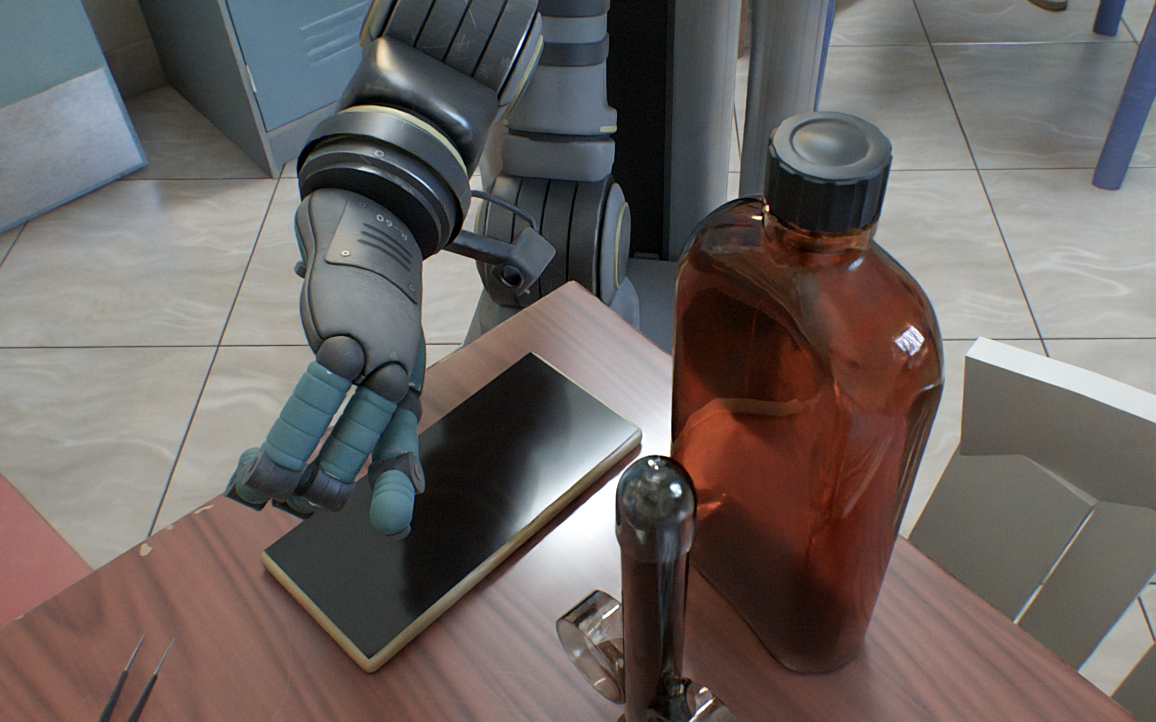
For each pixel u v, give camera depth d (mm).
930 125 1908
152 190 1830
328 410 326
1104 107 1935
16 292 1658
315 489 329
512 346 517
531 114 730
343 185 382
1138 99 1655
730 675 397
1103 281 1619
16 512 821
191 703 394
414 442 350
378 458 344
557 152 746
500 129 937
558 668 400
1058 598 470
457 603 420
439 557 424
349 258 351
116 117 1778
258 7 1645
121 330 1594
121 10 1934
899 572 425
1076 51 2066
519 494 444
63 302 1640
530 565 432
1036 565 465
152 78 2032
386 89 388
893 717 384
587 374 503
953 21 2155
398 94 388
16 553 795
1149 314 1568
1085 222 1715
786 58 756
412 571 419
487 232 746
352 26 1778
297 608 420
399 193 378
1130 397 406
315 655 406
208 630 415
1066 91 1973
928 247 1682
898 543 435
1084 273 1632
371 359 333
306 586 416
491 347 517
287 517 451
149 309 1624
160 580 431
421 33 418
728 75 879
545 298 540
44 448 1441
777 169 270
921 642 404
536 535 441
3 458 1430
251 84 1707
